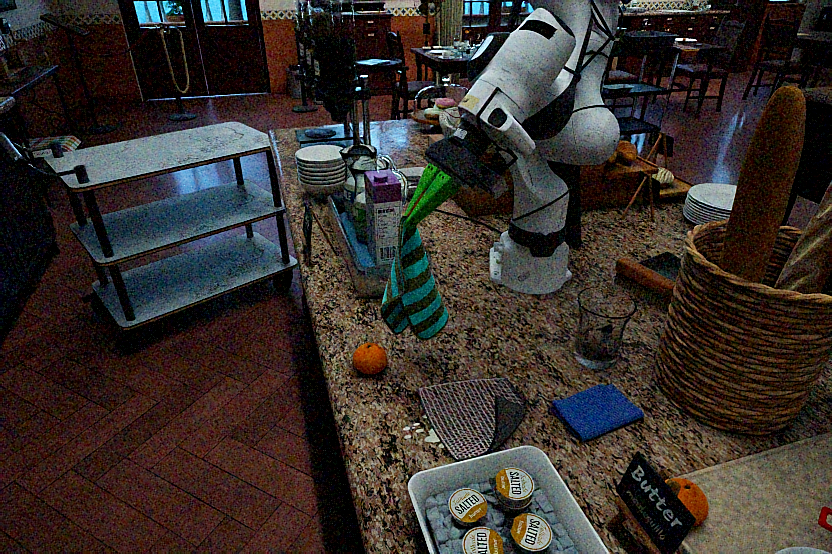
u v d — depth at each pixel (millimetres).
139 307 2452
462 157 734
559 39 703
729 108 6433
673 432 811
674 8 8170
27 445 1962
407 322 928
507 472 658
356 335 1021
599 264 1260
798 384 755
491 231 1413
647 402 866
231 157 2333
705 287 750
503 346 992
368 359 898
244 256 2874
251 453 1931
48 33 5283
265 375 2293
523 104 724
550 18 702
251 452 1935
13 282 2594
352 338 1013
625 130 5050
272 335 2538
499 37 758
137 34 6403
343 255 1277
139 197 4012
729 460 766
